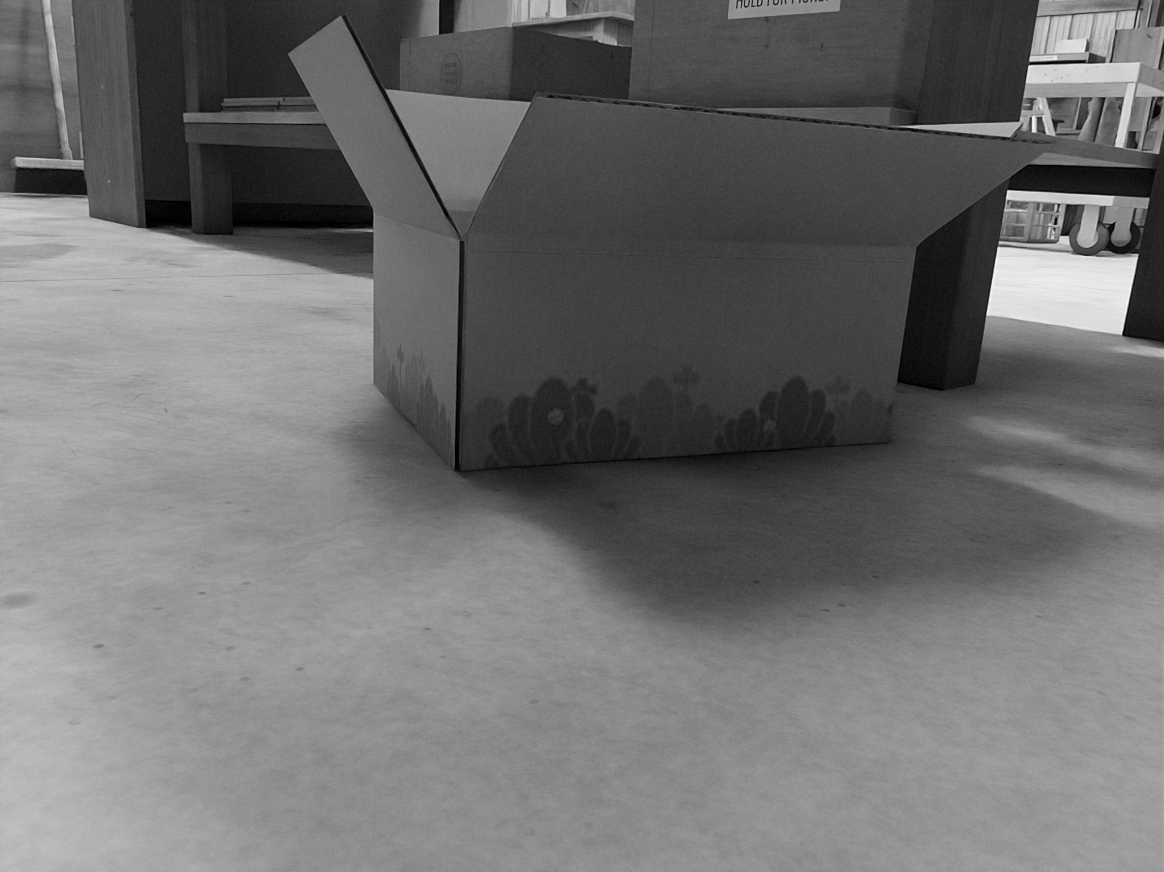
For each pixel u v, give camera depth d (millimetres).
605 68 1430
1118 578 457
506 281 537
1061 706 338
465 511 493
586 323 563
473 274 528
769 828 264
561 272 548
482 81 1374
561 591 406
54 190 3097
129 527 445
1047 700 341
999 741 313
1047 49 10633
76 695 307
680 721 314
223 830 250
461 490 524
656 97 1176
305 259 1660
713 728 311
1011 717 328
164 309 1055
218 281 1310
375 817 259
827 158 508
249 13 2143
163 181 2103
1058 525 527
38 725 290
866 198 560
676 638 370
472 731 301
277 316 1054
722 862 250
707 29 1110
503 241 530
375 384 759
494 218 511
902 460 637
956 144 517
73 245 1656
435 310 575
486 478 547
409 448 596
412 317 629
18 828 246
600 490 539
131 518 456
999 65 802
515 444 565
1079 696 345
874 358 653
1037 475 621
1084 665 369
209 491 499
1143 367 1069
